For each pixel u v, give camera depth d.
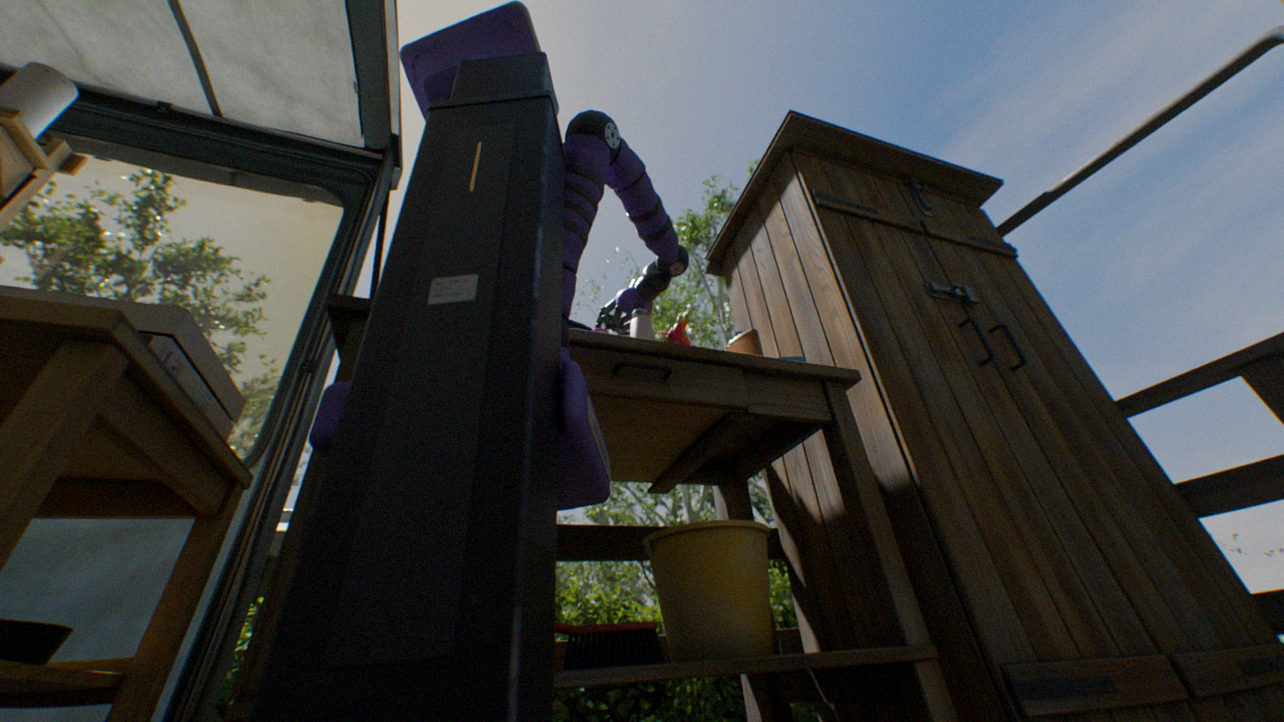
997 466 1.153
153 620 0.845
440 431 0.400
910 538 1.050
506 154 0.598
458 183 0.574
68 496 0.904
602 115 0.858
